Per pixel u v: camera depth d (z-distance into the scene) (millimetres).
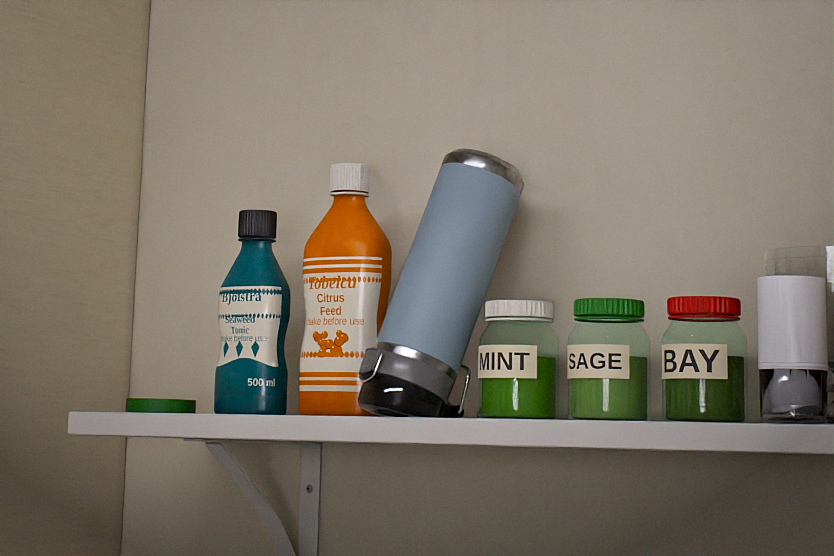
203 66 2158
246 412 1850
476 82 1955
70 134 2082
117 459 2092
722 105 1801
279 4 2116
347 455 1949
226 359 1877
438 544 1872
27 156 2023
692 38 1832
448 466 1883
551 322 1725
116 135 2145
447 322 1723
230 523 2012
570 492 1806
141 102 2187
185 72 2171
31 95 2038
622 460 1784
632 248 1822
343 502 1941
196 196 2126
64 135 2074
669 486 1753
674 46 1841
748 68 1794
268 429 1716
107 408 2087
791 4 1783
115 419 1814
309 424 1693
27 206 2015
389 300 1960
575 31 1904
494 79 1944
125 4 2181
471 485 1865
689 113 1818
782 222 1745
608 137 1860
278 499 1985
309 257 1843
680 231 1798
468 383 1737
